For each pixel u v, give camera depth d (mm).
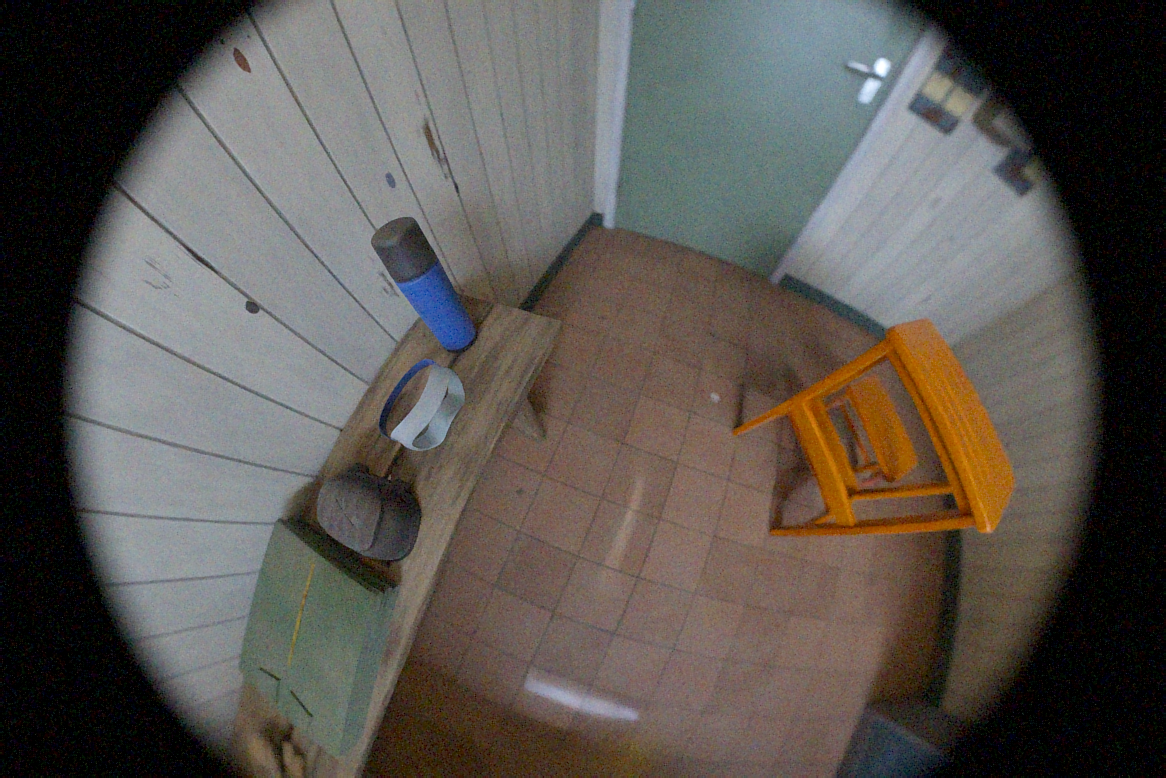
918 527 308
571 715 522
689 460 857
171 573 129
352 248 329
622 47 546
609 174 1070
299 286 271
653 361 1008
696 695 540
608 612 667
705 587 690
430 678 548
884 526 381
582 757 454
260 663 184
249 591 247
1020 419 441
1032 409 392
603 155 997
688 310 1119
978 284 556
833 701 462
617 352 1022
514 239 776
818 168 668
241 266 184
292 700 169
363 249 349
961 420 257
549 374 982
